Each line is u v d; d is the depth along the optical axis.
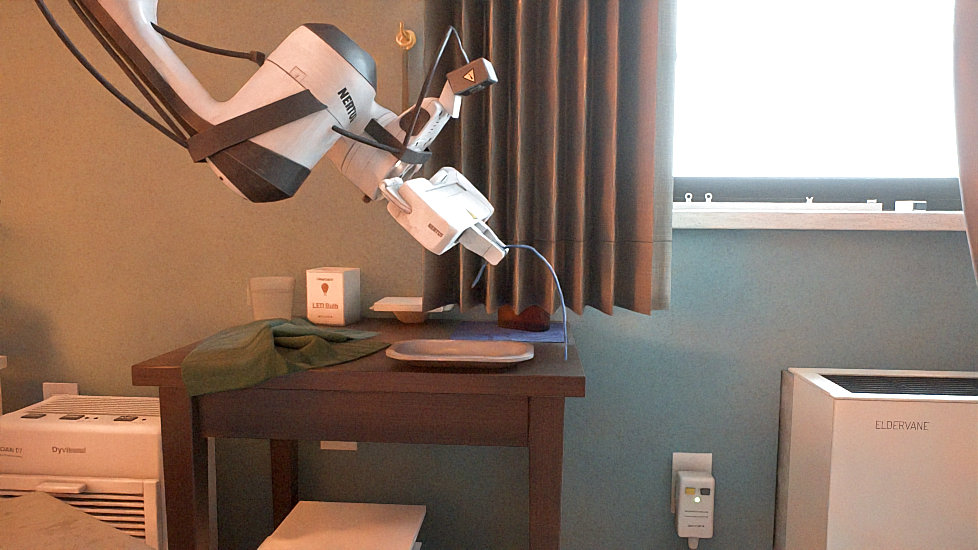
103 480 1.032
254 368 0.817
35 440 1.046
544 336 1.048
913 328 1.186
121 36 0.578
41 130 1.266
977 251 0.522
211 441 1.191
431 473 1.274
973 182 0.524
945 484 0.993
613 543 1.262
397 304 1.132
